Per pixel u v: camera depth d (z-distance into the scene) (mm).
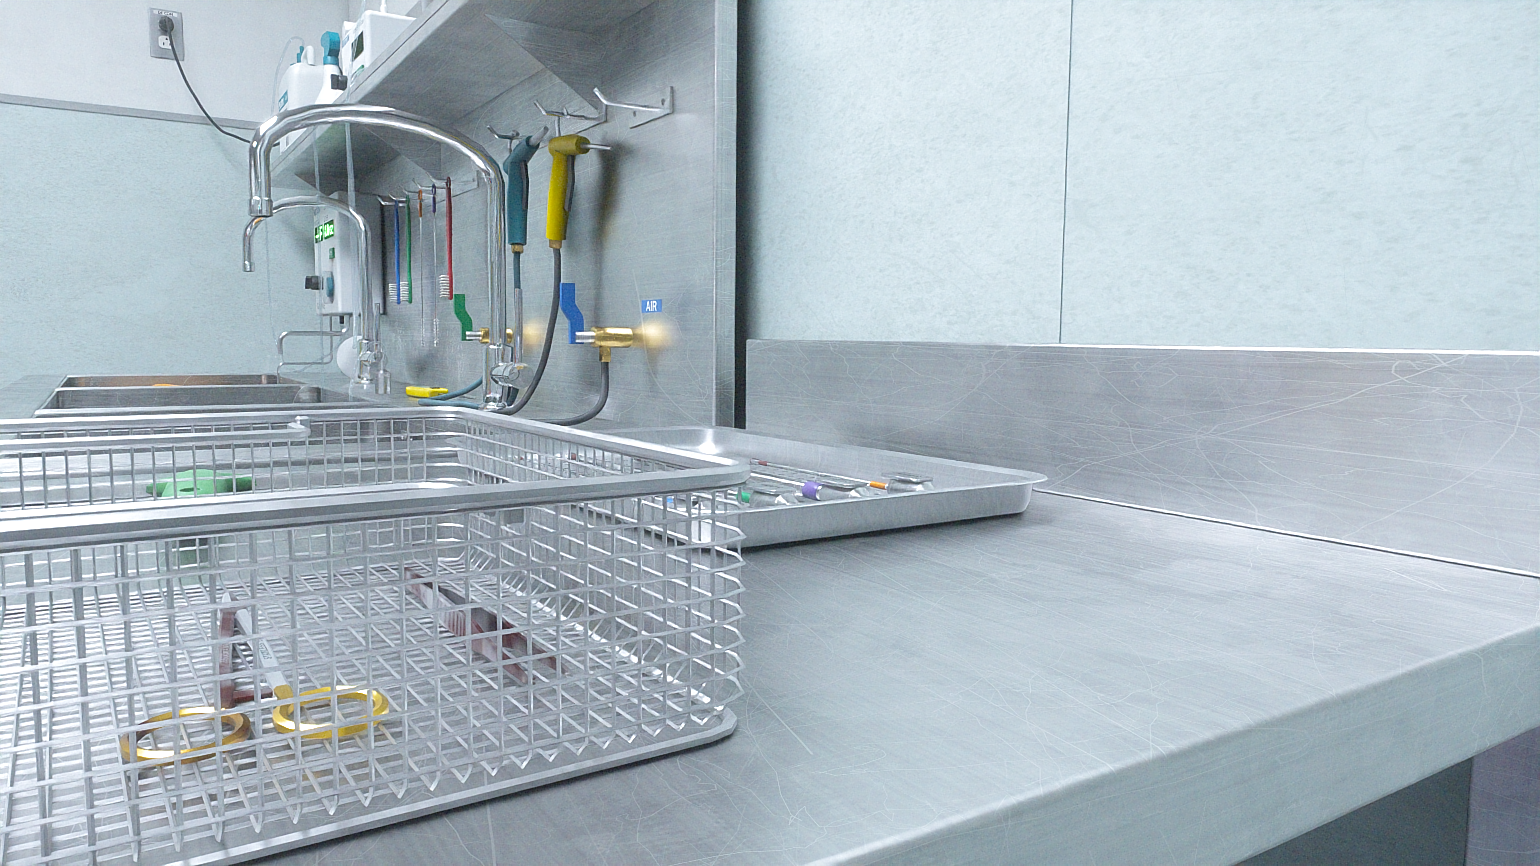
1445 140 514
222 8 2544
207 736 250
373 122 1218
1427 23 518
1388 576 449
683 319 1075
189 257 2548
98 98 2421
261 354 2653
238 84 2576
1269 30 588
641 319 1159
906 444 799
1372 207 544
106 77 2427
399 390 1828
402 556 208
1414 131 525
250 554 192
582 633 344
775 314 1034
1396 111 532
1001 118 765
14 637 339
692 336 1060
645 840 207
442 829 211
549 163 1377
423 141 1793
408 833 209
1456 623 375
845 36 920
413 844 205
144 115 2471
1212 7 617
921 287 847
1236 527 564
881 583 426
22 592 172
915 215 850
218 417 399
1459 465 472
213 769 232
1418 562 479
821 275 965
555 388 1391
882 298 890
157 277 2514
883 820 217
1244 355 559
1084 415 652
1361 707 304
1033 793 231
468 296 1707
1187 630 362
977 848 219
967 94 794
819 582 427
